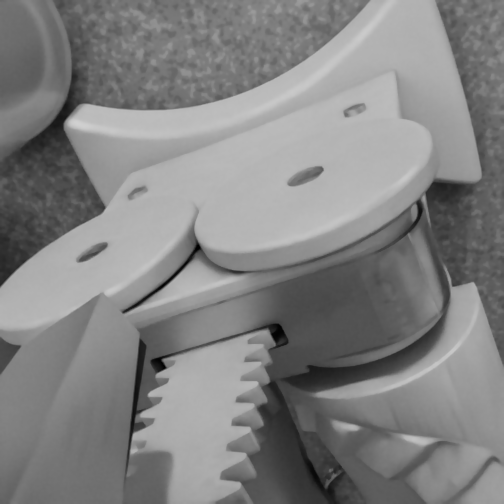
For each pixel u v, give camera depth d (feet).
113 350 0.209
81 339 0.193
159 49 0.649
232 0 0.618
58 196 0.746
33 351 0.219
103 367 0.194
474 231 0.706
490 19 0.600
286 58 0.639
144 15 0.635
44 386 0.175
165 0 0.626
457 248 0.719
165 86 0.667
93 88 0.678
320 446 0.890
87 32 0.650
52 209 0.756
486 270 0.728
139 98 0.677
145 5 0.630
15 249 0.789
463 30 0.608
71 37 0.654
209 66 0.652
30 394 0.177
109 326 0.218
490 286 0.737
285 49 0.635
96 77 0.671
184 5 0.626
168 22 0.636
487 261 0.722
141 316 0.357
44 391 0.172
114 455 0.168
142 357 0.232
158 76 0.663
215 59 0.648
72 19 0.645
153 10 0.632
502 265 0.722
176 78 0.662
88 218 0.756
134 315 0.357
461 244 0.716
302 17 0.618
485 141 0.656
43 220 0.764
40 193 0.747
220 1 0.620
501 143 0.655
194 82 0.662
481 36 0.608
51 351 0.203
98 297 0.228
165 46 0.647
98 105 0.686
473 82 0.629
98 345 0.201
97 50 0.657
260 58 0.642
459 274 0.734
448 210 0.698
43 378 0.183
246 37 0.634
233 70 0.651
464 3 0.596
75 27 0.649
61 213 0.757
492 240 0.709
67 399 0.164
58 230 0.769
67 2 0.638
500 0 0.592
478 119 0.646
